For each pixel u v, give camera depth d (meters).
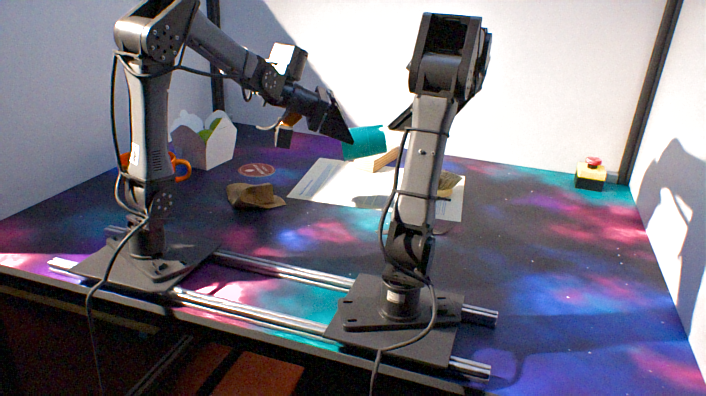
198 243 1.023
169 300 0.890
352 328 0.805
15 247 1.025
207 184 1.346
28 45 1.109
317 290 0.948
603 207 1.348
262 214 1.209
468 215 1.263
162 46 0.826
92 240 1.064
